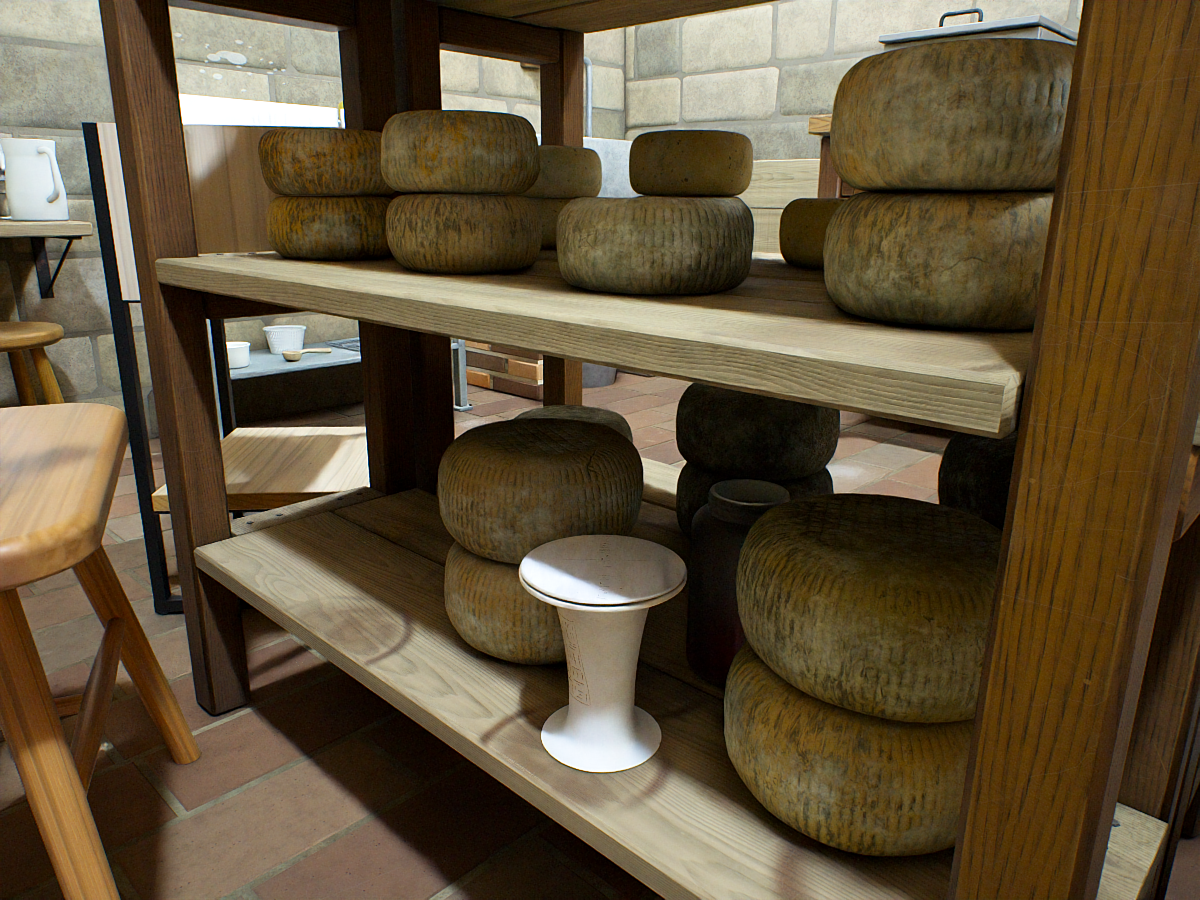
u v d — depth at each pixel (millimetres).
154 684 939
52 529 522
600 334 486
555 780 619
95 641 1282
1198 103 278
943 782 513
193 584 1043
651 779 621
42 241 2074
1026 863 371
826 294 638
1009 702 362
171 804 942
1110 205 301
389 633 825
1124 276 302
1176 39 279
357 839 891
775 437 945
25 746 576
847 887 524
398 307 621
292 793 959
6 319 2056
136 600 1414
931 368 360
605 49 3290
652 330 461
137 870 847
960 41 418
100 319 2204
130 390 1259
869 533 561
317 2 1005
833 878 531
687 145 960
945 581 494
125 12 866
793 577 523
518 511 705
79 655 1243
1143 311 300
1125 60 290
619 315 507
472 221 743
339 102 2554
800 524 574
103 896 609
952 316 449
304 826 908
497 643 748
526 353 2823
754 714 565
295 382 2632
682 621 855
